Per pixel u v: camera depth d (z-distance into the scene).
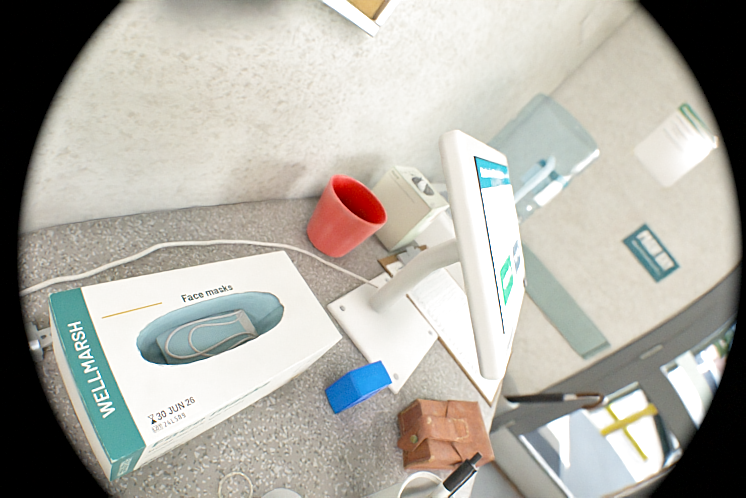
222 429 0.248
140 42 0.194
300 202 0.541
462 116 0.776
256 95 0.313
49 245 0.237
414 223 0.593
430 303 0.598
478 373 0.548
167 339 0.206
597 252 1.283
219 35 0.234
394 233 0.617
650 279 1.200
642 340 1.243
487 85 0.714
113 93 0.209
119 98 0.216
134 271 0.282
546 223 1.360
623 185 1.184
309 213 0.537
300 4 0.258
